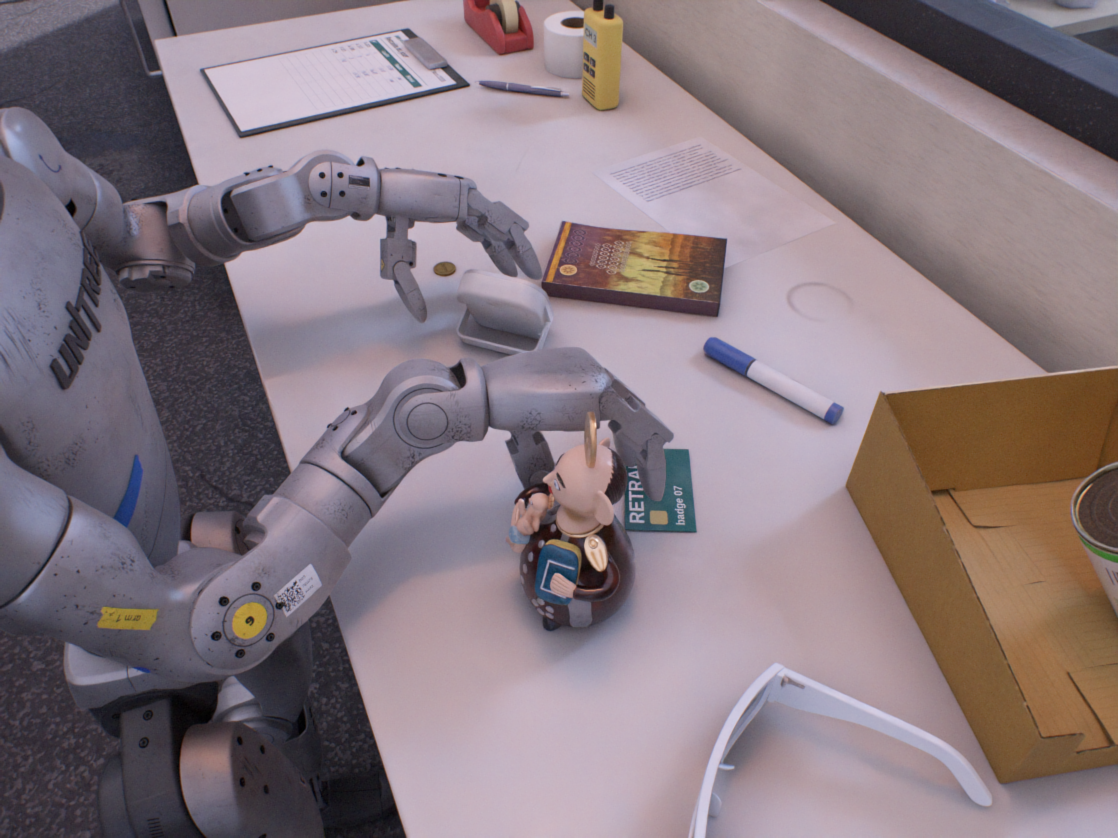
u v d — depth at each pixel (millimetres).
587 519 527
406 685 557
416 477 684
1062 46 819
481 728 537
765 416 733
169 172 2717
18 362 438
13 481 403
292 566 506
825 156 1009
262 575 494
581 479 500
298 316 828
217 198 695
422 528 648
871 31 973
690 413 736
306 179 695
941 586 554
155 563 593
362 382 762
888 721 500
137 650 456
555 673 564
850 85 938
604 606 558
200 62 1244
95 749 1402
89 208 640
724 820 498
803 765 521
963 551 627
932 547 560
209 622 473
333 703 1459
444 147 1067
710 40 1150
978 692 525
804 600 604
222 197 696
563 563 530
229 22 1704
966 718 541
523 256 770
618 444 654
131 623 444
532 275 781
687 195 987
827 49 954
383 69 1218
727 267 888
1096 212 721
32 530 402
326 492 531
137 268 731
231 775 675
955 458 649
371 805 1315
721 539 641
